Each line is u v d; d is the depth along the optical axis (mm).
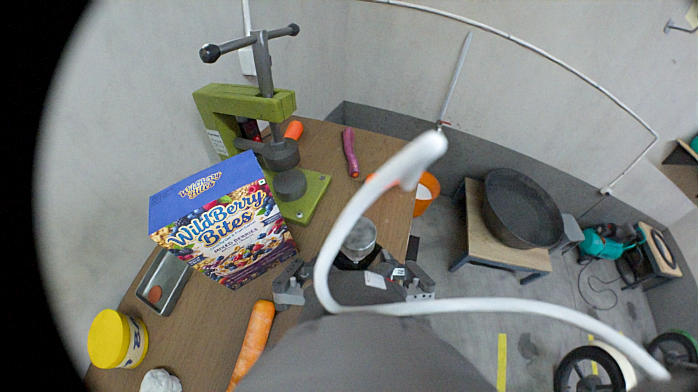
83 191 115
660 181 927
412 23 783
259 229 232
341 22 759
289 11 439
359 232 195
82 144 103
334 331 53
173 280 238
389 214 435
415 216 1422
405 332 57
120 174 176
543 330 1008
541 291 1197
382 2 725
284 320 263
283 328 255
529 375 817
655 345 769
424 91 1042
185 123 288
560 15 569
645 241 1163
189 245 161
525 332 995
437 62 907
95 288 128
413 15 753
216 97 229
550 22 610
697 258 787
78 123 90
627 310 1130
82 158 107
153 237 122
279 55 496
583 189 1239
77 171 102
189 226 150
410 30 810
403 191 486
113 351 98
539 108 938
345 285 104
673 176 845
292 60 567
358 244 186
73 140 88
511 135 1111
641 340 924
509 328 1008
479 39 773
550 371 828
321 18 606
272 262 299
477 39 775
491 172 1173
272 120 249
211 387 164
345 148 521
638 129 774
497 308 66
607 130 871
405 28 807
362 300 90
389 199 462
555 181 1265
